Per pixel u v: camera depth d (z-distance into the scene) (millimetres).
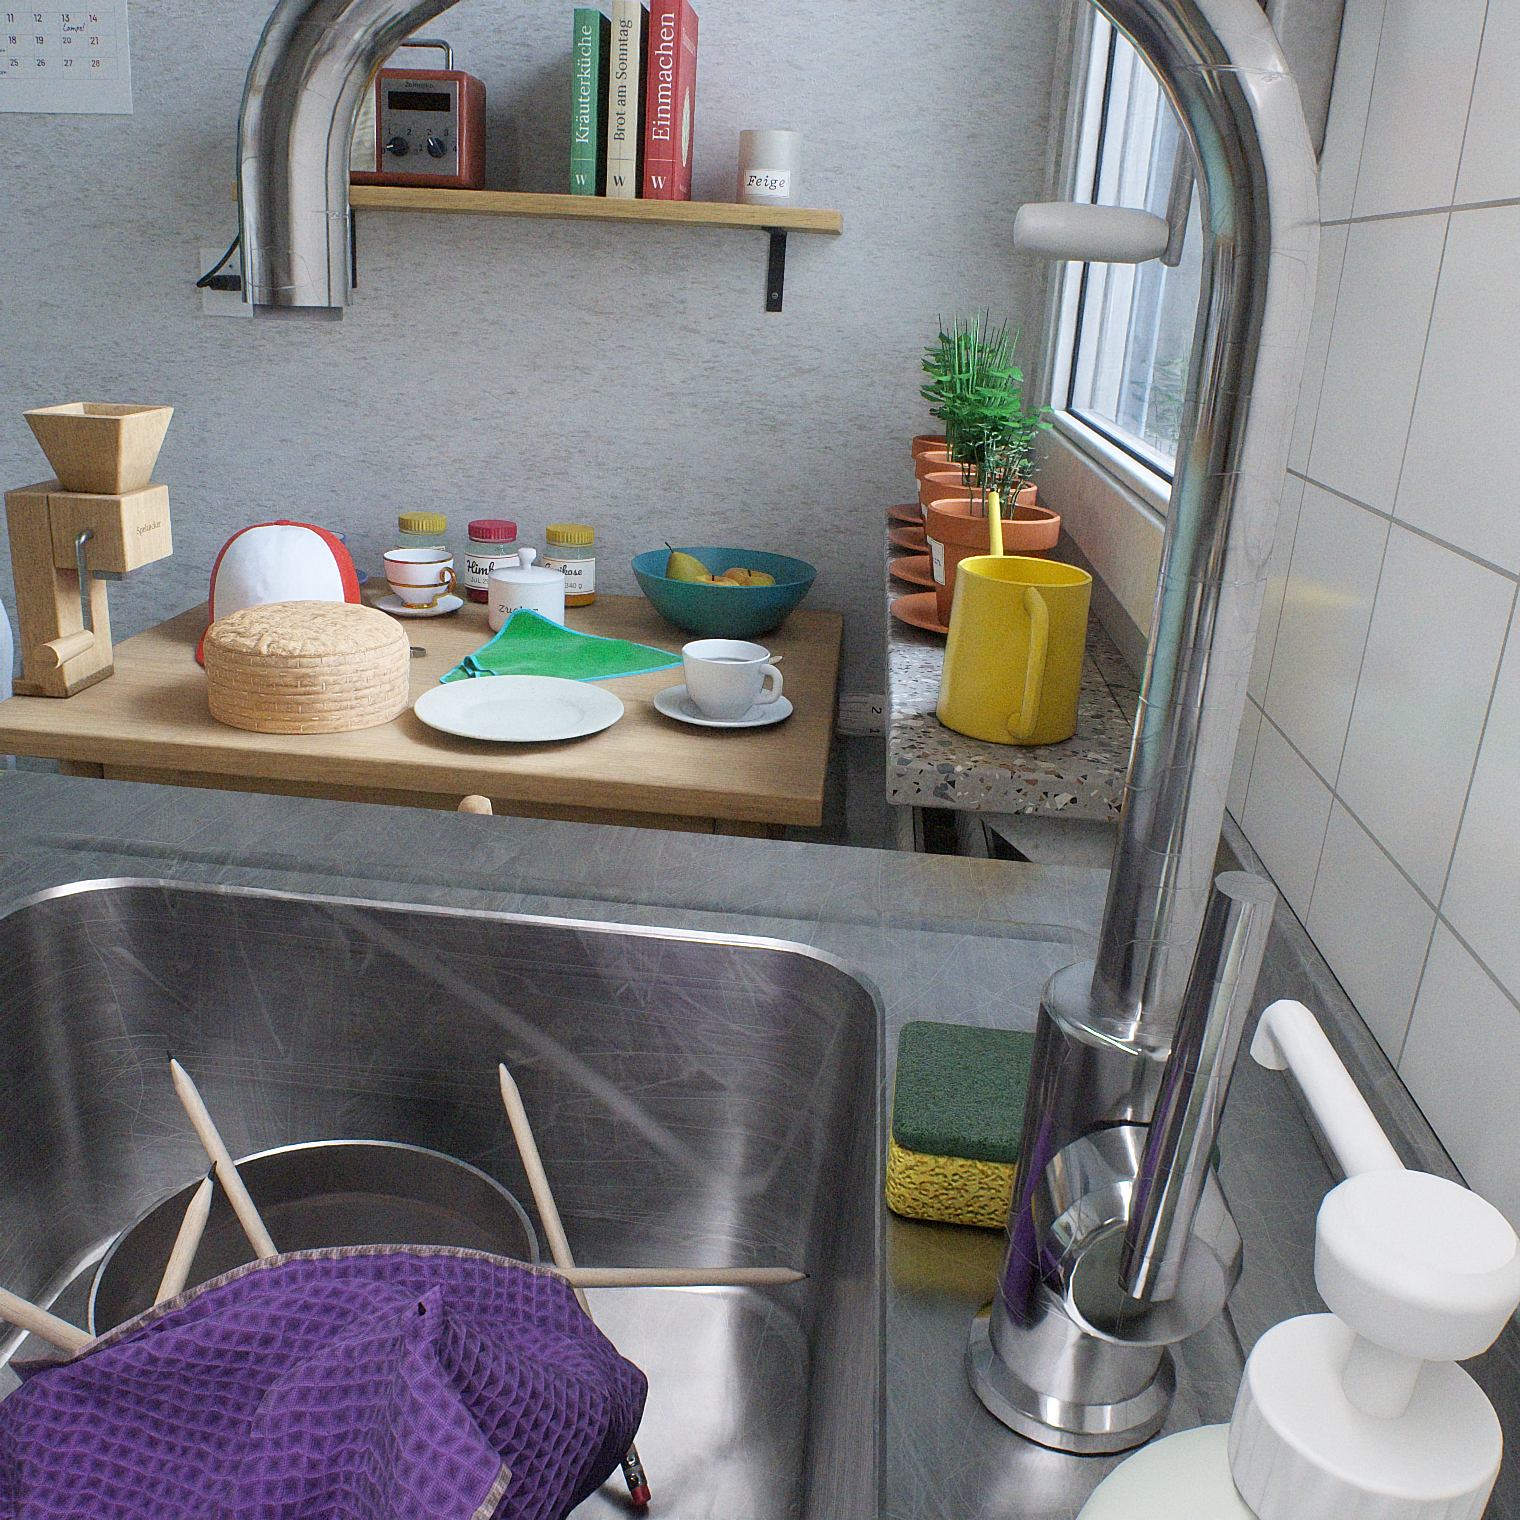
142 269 1784
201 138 1721
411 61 1670
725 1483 513
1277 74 237
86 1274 594
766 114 1657
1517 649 360
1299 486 557
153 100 1710
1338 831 482
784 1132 587
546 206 1555
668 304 1743
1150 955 294
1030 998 534
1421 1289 151
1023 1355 328
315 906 582
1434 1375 174
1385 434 466
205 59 1688
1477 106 406
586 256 1732
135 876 588
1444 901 392
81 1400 406
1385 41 488
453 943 581
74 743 1227
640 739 1295
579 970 579
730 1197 603
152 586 1933
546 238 1729
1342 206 526
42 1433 402
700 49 1638
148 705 1305
